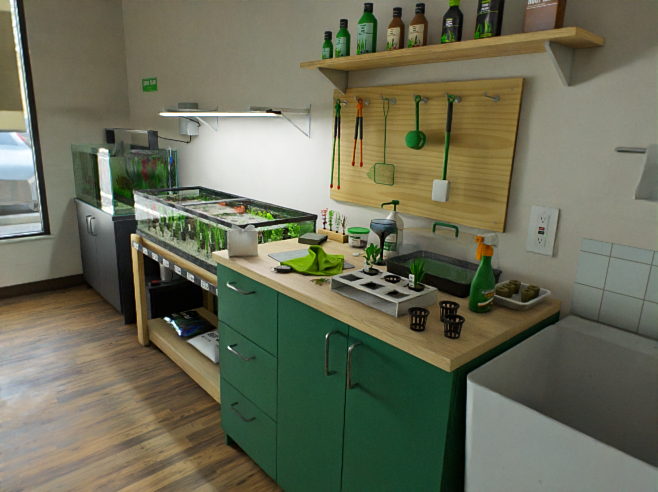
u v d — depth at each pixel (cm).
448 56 149.5
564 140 135.6
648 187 115.5
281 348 156.6
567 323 133.6
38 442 203.0
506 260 154.5
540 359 129.3
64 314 336.8
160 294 304.1
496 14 132.6
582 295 137.3
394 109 179.1
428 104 167.2
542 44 124.6
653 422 116.7
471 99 154.2
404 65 173.6
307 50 214.4
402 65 173.8
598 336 125.7
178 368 267.7
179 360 260.0
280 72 231.9
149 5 336.3
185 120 300.5
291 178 237.3
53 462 191.5
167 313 310.3
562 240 140.0
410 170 177.4
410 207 179.9
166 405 232.4
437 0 160.3
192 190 325.6
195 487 180.7
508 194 149.8
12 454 195.3
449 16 142.4
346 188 205.4
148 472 187.6
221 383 195.8
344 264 169.6
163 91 338.8
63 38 353.1
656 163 113.6
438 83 162.8
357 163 198.1
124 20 376.0
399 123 178.2
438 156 167.0
